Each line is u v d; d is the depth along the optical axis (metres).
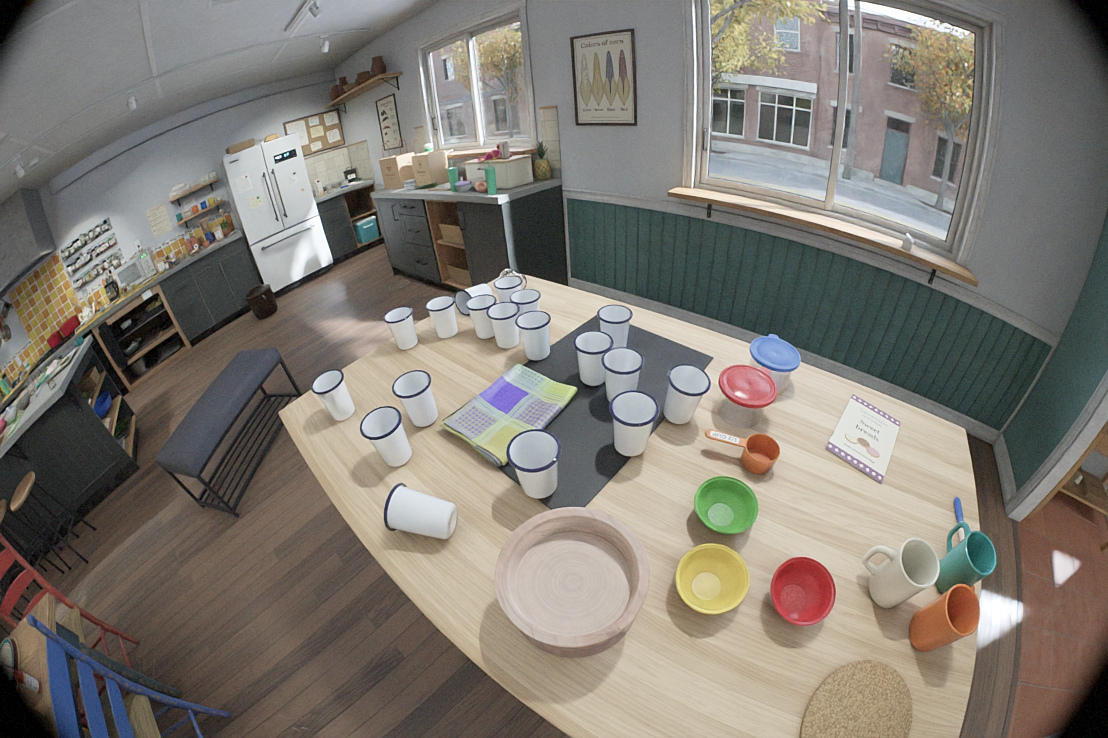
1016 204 0.745
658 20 1.487
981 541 0.277
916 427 0.575
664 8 1.421
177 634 0.785
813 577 0.387
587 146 2.253
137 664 0.558
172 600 0.910
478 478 0.620
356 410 0.775
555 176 2.524
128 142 1.805
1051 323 0.760
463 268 3.168
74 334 1.670
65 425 0.985
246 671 0.775
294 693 0.763
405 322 0.909
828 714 0.231
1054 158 0.455
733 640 0.360
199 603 0.950
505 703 0.844
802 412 0.670
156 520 1.250
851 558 0.407
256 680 0.758
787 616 0.356
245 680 0.742
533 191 2.345
